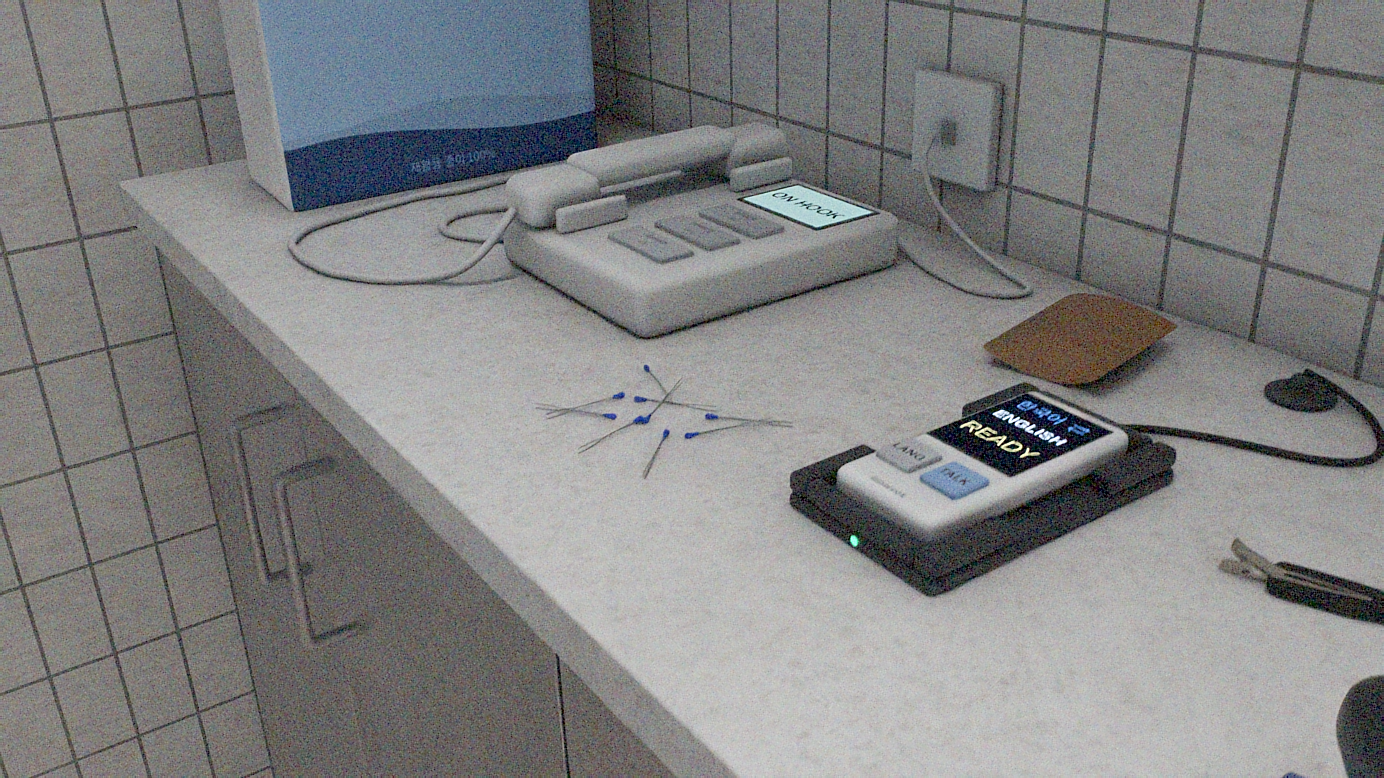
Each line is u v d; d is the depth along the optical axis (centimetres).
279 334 75.9
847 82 93.0
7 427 113.9
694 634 48.3
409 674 79.5
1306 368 63.9
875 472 54.1
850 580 51.2
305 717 112.1
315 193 97.4
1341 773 40.8
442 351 72.8
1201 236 71.9
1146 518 54.7
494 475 59.8
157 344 119.0
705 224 79.3
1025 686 45.0
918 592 50.3
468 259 81.0
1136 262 76.1
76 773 129.1
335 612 91.9
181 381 121.5
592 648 48.8
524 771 65.9
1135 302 76.3
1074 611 48.9
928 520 50.9
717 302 74.9
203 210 98.4
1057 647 47.0
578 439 62.7
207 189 103.5
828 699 44.7
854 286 80.0
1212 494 56.3
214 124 115.2
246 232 93.2
